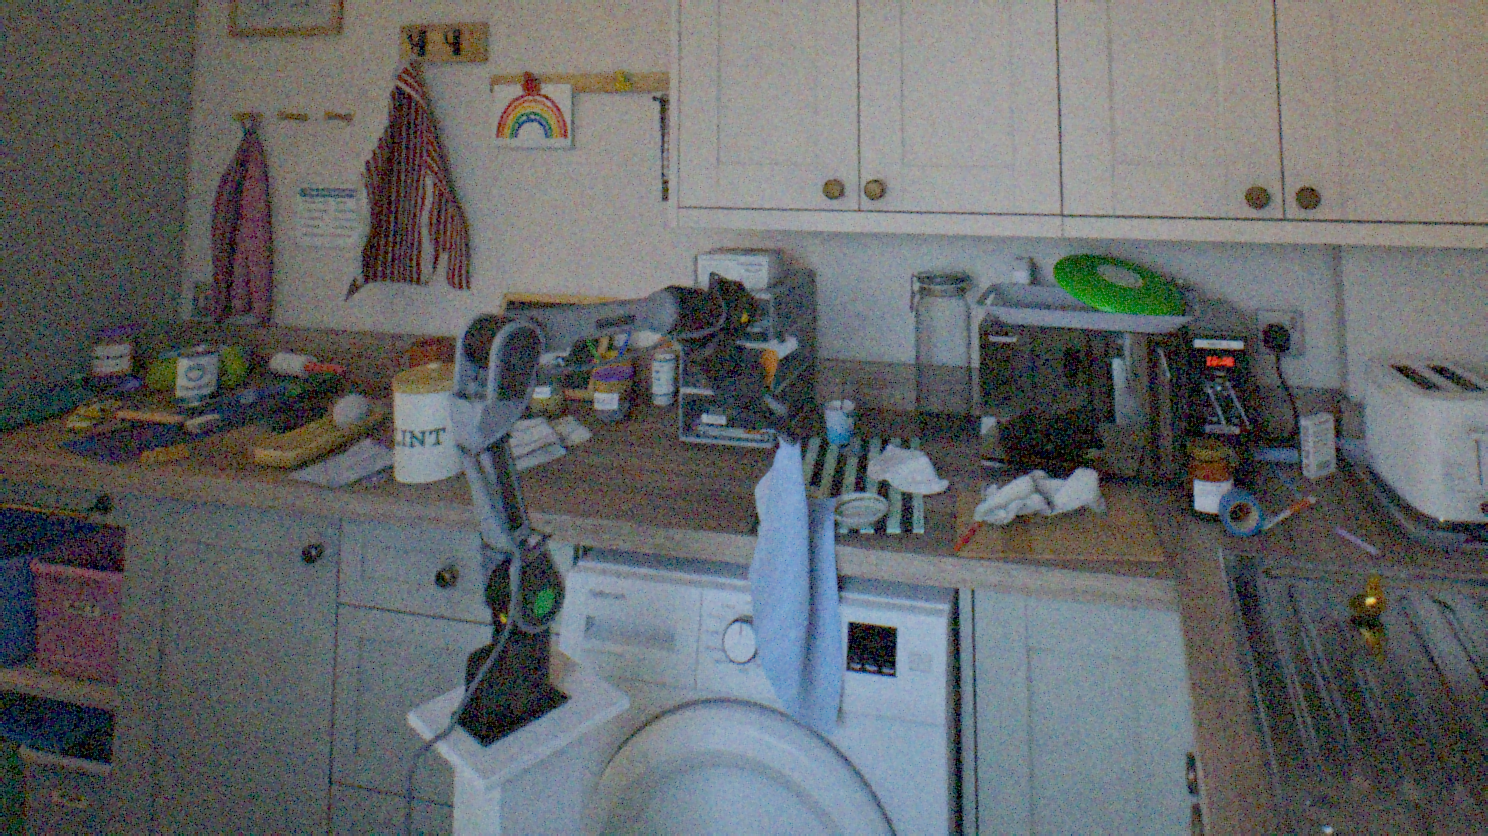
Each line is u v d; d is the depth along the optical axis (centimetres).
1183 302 169.0
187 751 166.0
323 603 161.7
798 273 199.6
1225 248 188.6
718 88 180.6
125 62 235.7
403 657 157.7
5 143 209.7
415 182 231.5
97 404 202.6
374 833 156.2
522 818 102.5
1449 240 149.2
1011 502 145.6
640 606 142.7
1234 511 149.8
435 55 233.4
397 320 231.7
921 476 160.8
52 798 175.5
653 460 173.1
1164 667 130.0
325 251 238.3
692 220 179.4
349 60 241.5
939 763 129.5
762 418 136.2
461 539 156.7
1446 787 91.8
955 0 171.5
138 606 170.6
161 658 169.0
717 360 131.7
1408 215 150.8
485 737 101.9
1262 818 87.1
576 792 107.4
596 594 144.6
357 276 216.1
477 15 233.7
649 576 145.2
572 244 222.3
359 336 231.5
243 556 166.8
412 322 230.6
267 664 163.8
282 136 244.3
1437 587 127.0
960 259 200.7
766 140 177.7
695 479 164.4
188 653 167.7
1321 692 106.1
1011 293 183.2
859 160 173.6
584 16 226.7
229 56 250.5
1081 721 132.5
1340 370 180.8
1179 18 162.1
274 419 190.7
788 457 140.1
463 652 155.3
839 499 150.1
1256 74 158.0
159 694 168.4
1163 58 162.1
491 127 230.1
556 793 105.6
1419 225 150.4
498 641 106.1
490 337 106.0
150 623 169.7
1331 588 127.7
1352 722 101.2
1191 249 190.1
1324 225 153.7
